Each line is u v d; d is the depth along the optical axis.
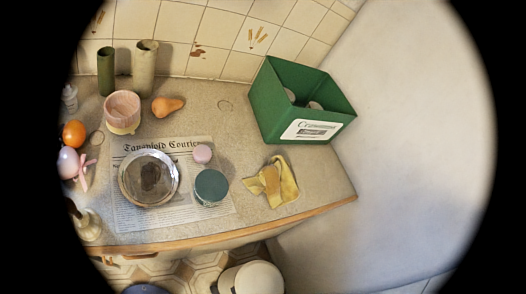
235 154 0.666
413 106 0.626
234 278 0.850
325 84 0.951
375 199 0.757
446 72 0.507
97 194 0.370
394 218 0.680
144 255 0.441
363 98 0.803
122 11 0.432
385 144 0.727
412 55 0.607
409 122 0.643
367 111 0.791
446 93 0.517
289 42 0.816
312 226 1.049
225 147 0.664
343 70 0.878
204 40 0.668
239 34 0.704
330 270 0.928
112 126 0.466
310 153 0.843
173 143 0.574
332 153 0.915
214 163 0.606
